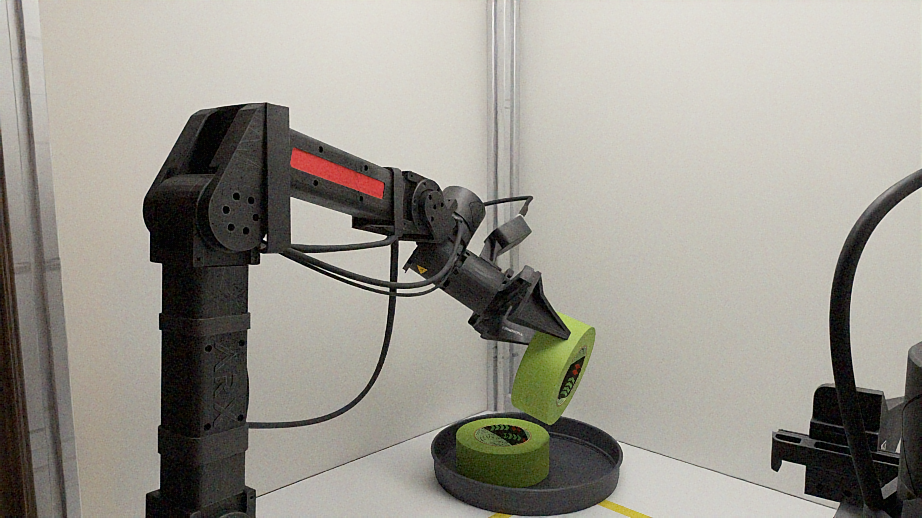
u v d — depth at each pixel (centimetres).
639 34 91.5
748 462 86.2
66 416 63.2
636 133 93.2
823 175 76.7
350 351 92.0
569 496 78.1
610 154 96.5
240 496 52.1
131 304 70.4
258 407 82.4
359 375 93.5
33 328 60.5
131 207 69.6
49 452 63.2
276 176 50.0
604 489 81.1
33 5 58.4
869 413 31.4
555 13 101.1
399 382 99.1
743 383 85.7
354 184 60.5
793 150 78.7
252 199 49.1
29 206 60.3
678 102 88.4
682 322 91.0
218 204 46.5
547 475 88.4
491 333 77.9
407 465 92.2
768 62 79.8
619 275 97.4
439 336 104.4
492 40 105.4
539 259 107.9
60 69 63.8
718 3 83.4
